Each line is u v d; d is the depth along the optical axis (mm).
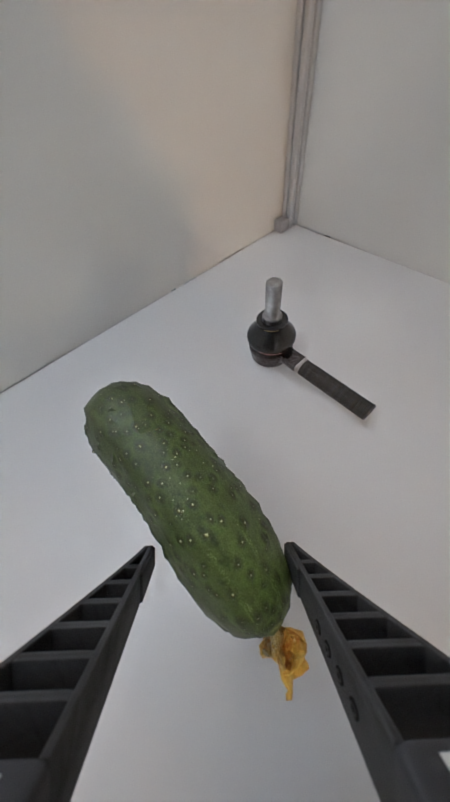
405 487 211
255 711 157
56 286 290
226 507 106
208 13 233
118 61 216
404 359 277
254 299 359
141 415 120
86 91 215
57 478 253
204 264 402
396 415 245
